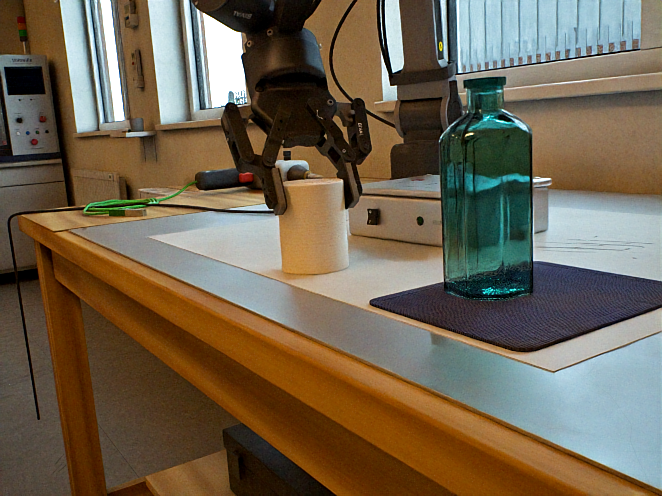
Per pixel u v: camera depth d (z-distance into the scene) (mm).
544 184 713
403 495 397
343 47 1715
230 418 2198
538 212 715
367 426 345
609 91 1076
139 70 3029
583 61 1298
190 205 1171
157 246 802
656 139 1054
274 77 601
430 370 353
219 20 603
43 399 2465
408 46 923
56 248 998
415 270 583
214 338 509
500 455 267
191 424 2172
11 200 4410
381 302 479
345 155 610
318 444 477
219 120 2350
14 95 4342
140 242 840
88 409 1336
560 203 945
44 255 1255
